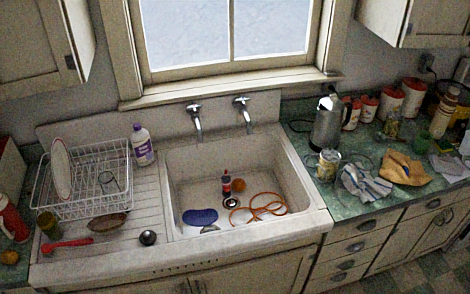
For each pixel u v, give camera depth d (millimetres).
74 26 779
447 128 1516
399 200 1175
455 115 1427
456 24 1028
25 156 1289
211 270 1203
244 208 1421
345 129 1471
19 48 727
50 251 978
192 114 1289
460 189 1337
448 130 1503
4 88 777
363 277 1748
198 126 1238
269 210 1397
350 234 1284
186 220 1369
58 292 1096
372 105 1442
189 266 1161
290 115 1538
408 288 1799
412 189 1215
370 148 1395
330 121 1254
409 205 1202
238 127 1485
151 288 1178
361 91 1549
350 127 1459
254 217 1366
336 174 1271
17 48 725
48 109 1196
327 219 1113
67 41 753
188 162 1460
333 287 1708
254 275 1326
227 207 1423
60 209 1119
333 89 1415
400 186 1228
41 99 1156
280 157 1444
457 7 976
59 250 1015
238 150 1490
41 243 1031
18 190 1169
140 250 1020
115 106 1282
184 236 1069
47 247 976
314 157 1352
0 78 761
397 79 1572
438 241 1782
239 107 1327
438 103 1449
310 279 1513
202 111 1373
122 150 1376
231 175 1565
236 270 1234
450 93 1276
